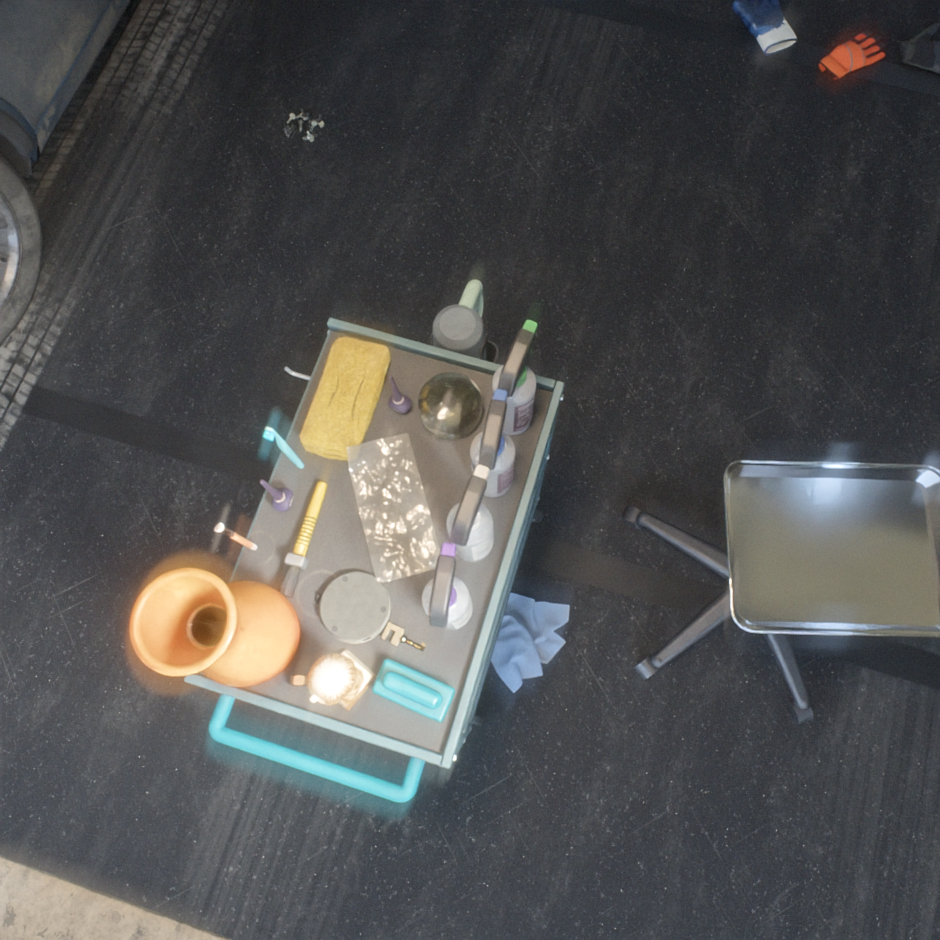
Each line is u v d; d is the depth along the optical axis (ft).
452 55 8.155
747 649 6.394
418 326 7.259
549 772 6.138
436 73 8.090
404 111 7.956
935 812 6.032
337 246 7.511
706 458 6.866
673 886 5.900
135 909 5.898
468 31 8.243
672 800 6.072
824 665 6.353
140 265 7.471
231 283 7.406
